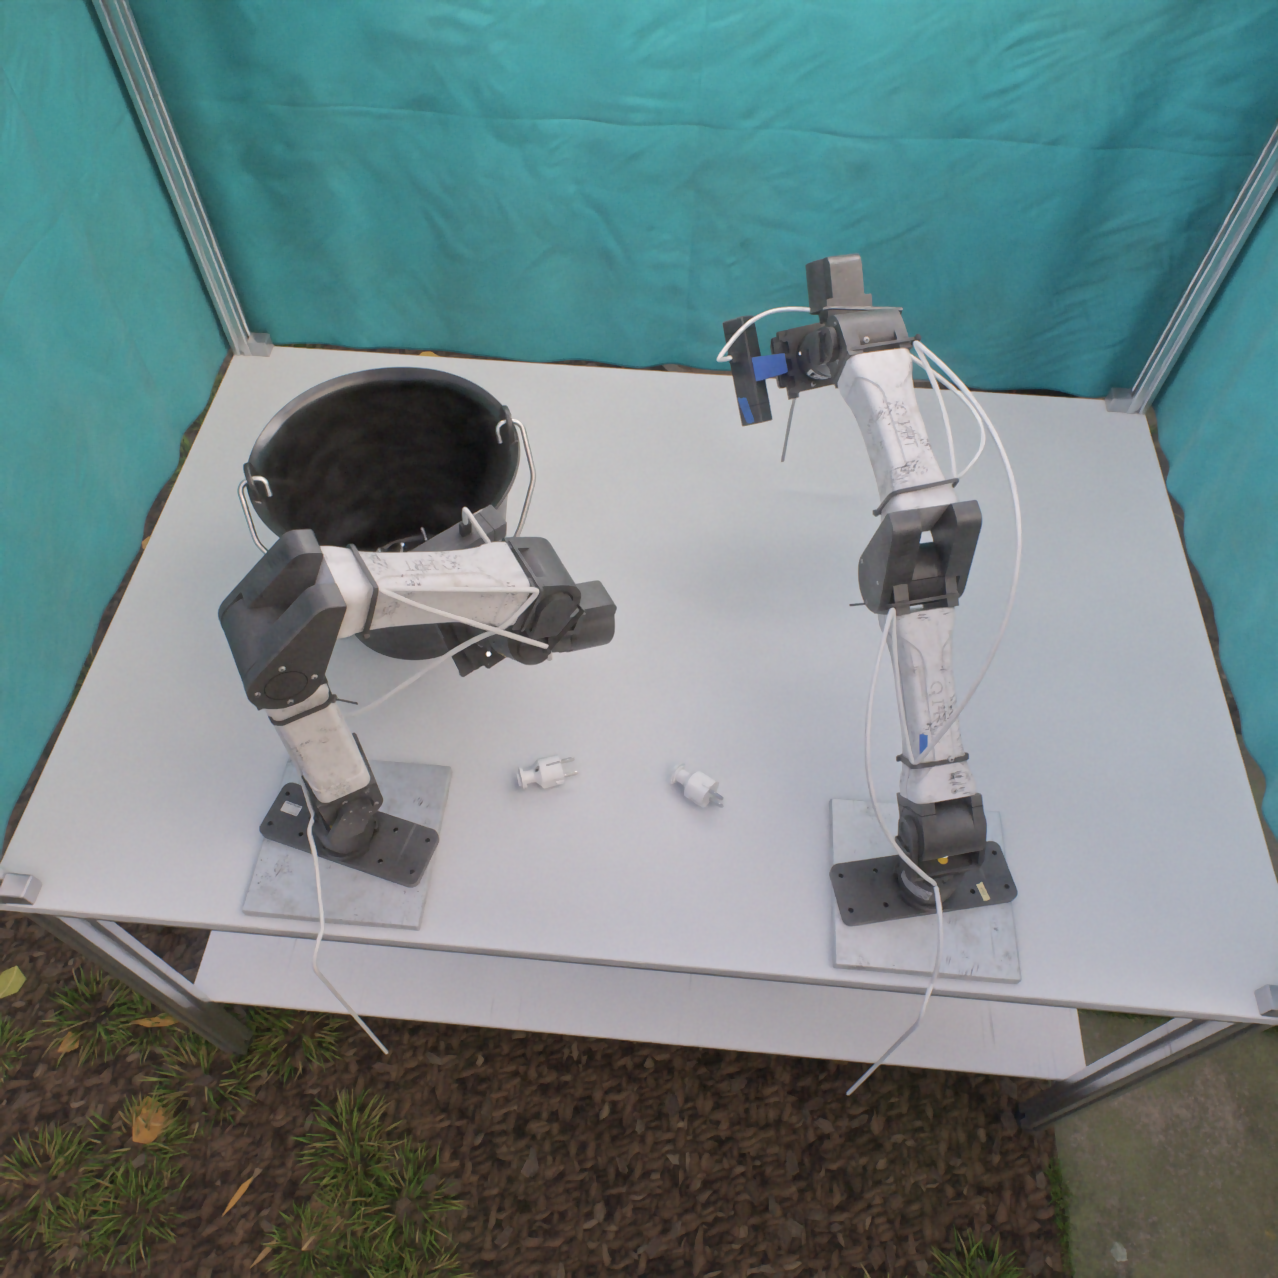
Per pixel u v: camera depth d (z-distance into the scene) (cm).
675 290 151.5
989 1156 172.3
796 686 129.2
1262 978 108.9
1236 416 133.0
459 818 118.7
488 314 156.9
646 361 161.8
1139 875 115.4
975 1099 177.4
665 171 135.4
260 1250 163.9
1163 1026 128.2
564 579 93.2
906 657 100.5
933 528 99.7
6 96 108.1
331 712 92.2
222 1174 170.0
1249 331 131.9
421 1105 176.2
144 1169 170.3
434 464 132.4
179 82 130.9
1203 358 143.6
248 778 121.4
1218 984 108.5
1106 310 147.2
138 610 135.2
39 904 112.6
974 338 153.5
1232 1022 112.1
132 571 241.6
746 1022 162.0
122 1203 167.5
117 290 132.9
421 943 110.8
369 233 147.6
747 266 146.6
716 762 123.1
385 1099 176.7
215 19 124.4
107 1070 179.0
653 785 121.3
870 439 100.9
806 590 137.9
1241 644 127.2
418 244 148.5
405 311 158.7
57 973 188.3
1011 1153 172.6
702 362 161.5
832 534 143.5
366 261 151.5
